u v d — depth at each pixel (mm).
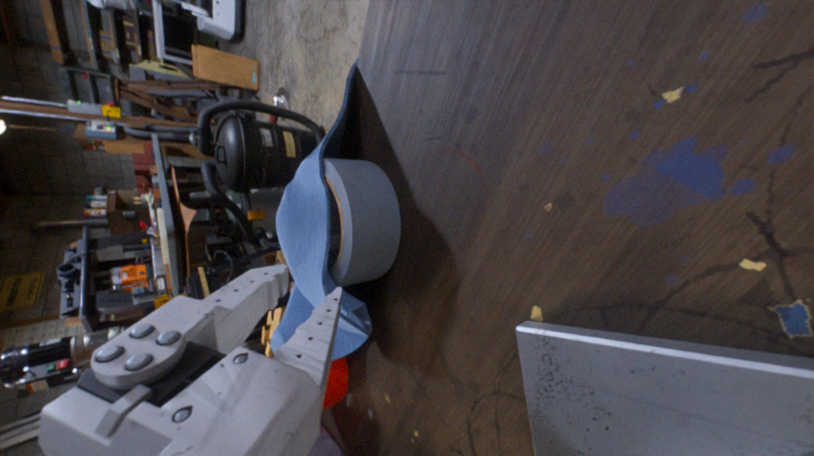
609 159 121
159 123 2655
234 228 2065
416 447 239
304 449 95
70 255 1683
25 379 1055
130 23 3916
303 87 2209
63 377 1117
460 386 196
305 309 343
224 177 1809
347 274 214
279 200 2262
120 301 1589
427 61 193
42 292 3122
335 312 137
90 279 1587
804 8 83
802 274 87
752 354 93
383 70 228
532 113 144
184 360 97
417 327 225
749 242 95
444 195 192
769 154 90
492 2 154
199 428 76
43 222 3769
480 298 177
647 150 112
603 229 125
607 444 120
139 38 3879
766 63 89
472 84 168
